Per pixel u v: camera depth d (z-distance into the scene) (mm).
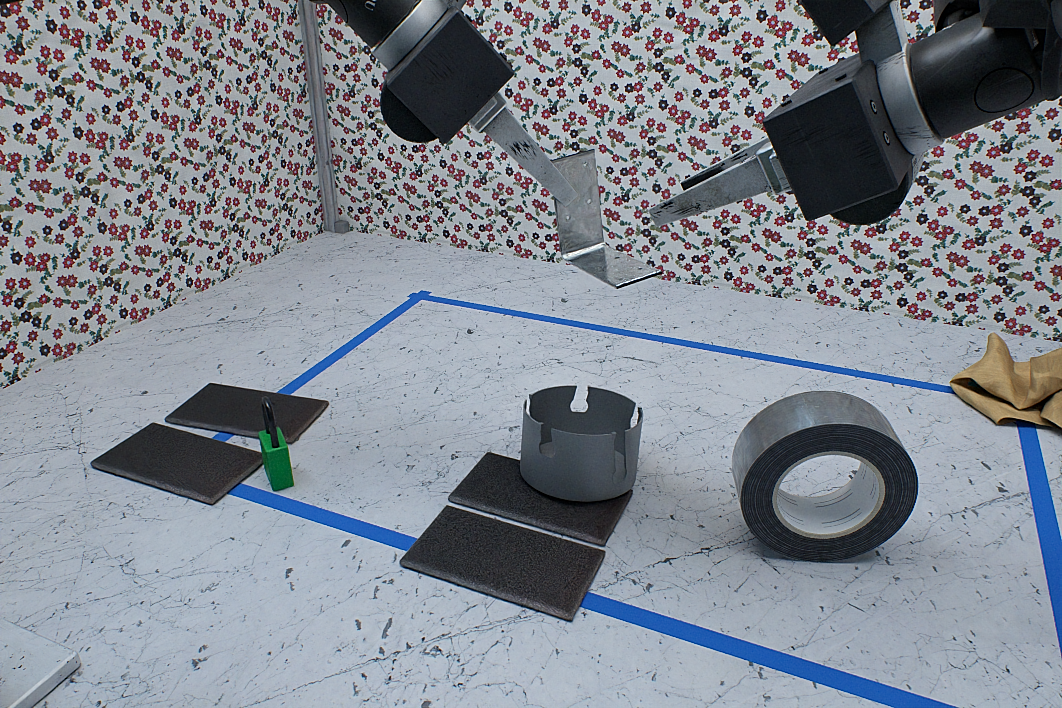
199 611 609
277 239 1288
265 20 1174
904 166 441
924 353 986
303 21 1238
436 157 1267
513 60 1148
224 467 764
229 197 1174
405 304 1117
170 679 553
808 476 761
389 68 538
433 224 1323
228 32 1114
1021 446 805
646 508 718
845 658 569
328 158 1343
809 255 1095
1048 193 951
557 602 606
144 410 867
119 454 780
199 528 694
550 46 1118
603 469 697
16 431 831
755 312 1094
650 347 1000
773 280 1131
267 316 1083
